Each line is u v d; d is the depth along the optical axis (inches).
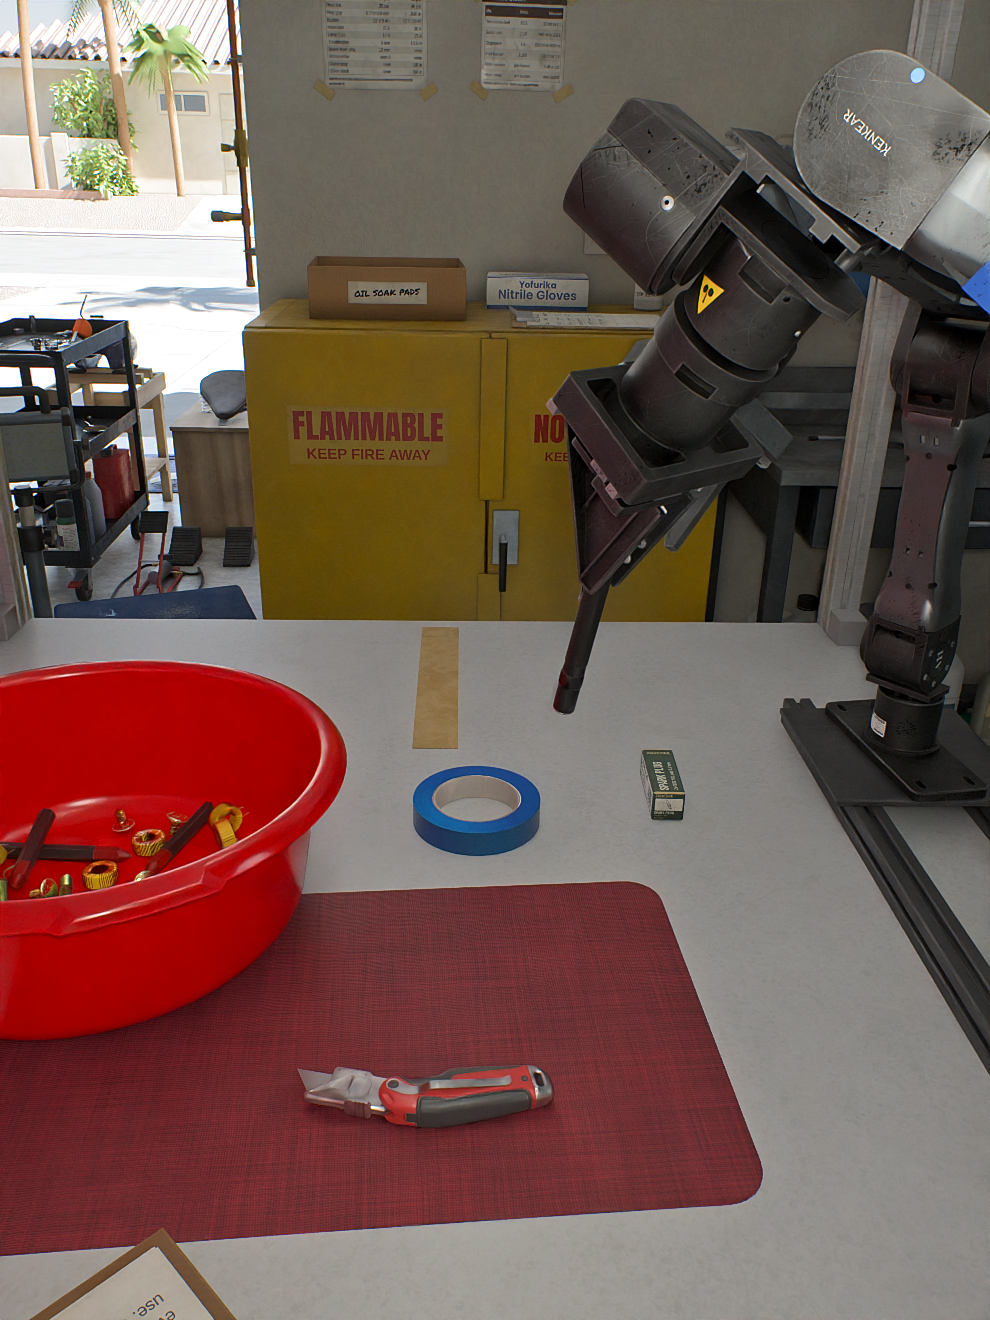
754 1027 30.68
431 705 48.44
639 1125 27.39
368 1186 25.61
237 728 38.58
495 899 35.66
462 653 53.74
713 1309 23.13
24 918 25.58
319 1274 23.66
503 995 31.55
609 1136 27.06
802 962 33.24
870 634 39.96
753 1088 28.65
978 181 17.07
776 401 98.03
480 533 83.94
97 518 155.19
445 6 86.58
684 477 21.54
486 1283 23.54
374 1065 29.02
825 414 91.90
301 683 50.28
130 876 36.15
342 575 85.02
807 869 37.67
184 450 168.68
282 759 37.27
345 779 42.52
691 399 20.78
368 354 78.20
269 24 86.75
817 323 97.37
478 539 84.13
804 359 98.63
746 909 35.56
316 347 77.90
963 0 45.35
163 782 39.94
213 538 174.07
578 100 89.55
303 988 31.65
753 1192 25.69
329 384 78.98
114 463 161.00
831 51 88.68
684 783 42.77
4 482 53.26
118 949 27.69
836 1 87.26
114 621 56.55
